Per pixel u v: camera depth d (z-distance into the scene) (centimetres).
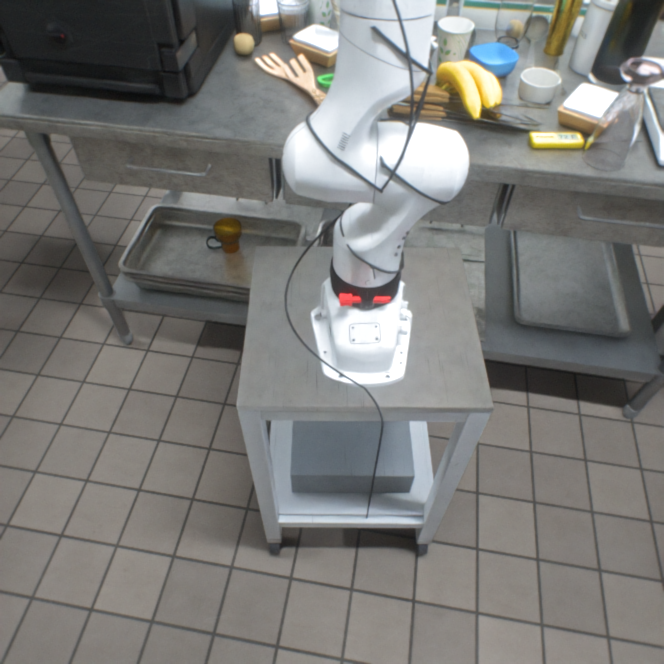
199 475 163.3
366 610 141.0
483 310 170.4
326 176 73.8
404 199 75.8
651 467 166.0
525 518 156.0
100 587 143.9
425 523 133.6
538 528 154.3
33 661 133.4
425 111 118.2
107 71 119.8
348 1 61.7
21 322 199.0
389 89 65.7
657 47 142.5
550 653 135.3
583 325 165.5
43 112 120.9
